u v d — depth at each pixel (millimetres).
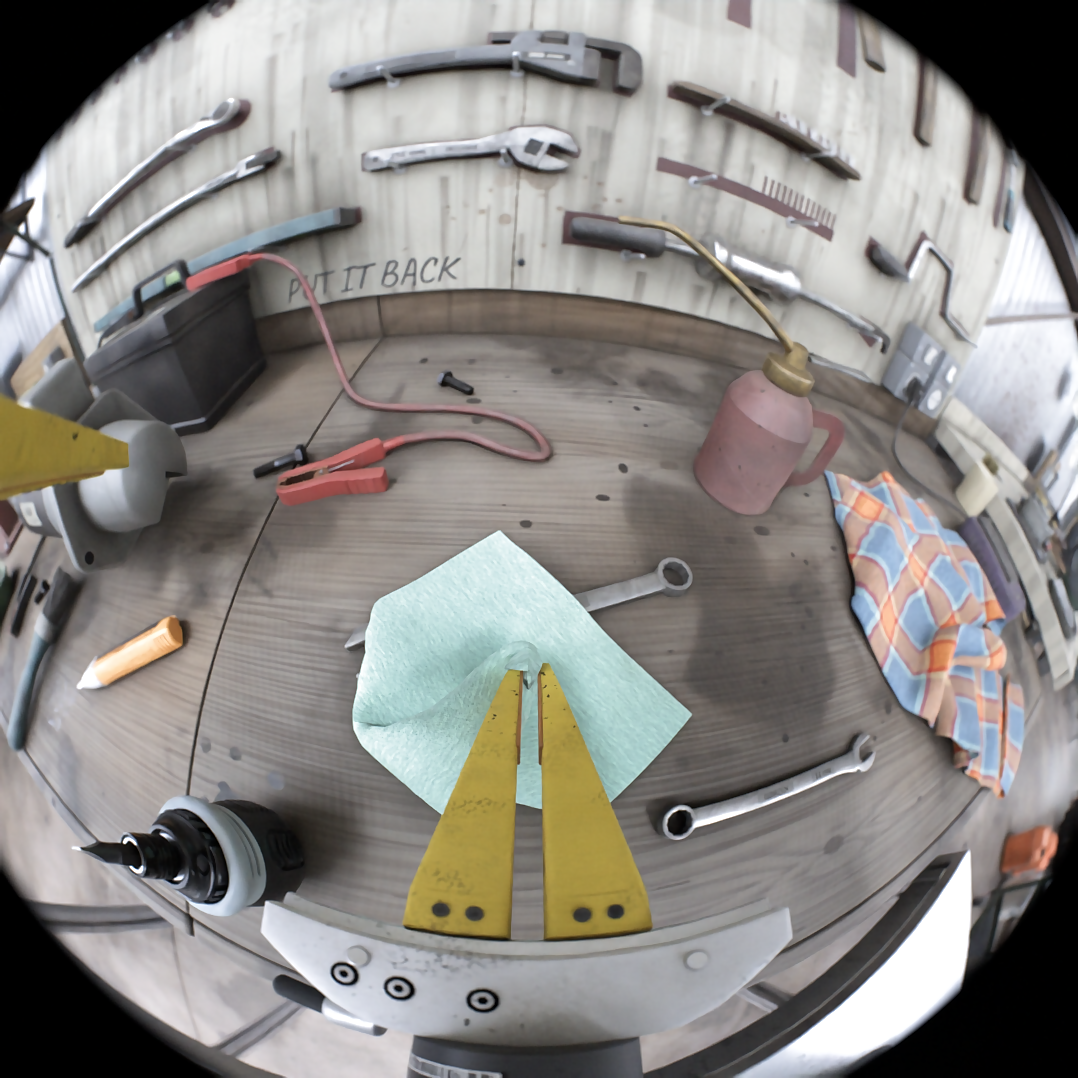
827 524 296
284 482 261
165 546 229
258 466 294
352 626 212
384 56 119
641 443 338
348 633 209
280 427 332
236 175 192
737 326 428
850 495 299
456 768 146
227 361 334
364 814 145
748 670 207
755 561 262
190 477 283
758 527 284
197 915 66
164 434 163
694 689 200
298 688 183
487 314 452
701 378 446
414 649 194
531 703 174
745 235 315
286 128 171
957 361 331
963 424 450
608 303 435
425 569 241
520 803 153
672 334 465
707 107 172
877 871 96
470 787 100
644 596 233
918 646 204
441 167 271
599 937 52
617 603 228
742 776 165
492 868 71
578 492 292
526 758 162
